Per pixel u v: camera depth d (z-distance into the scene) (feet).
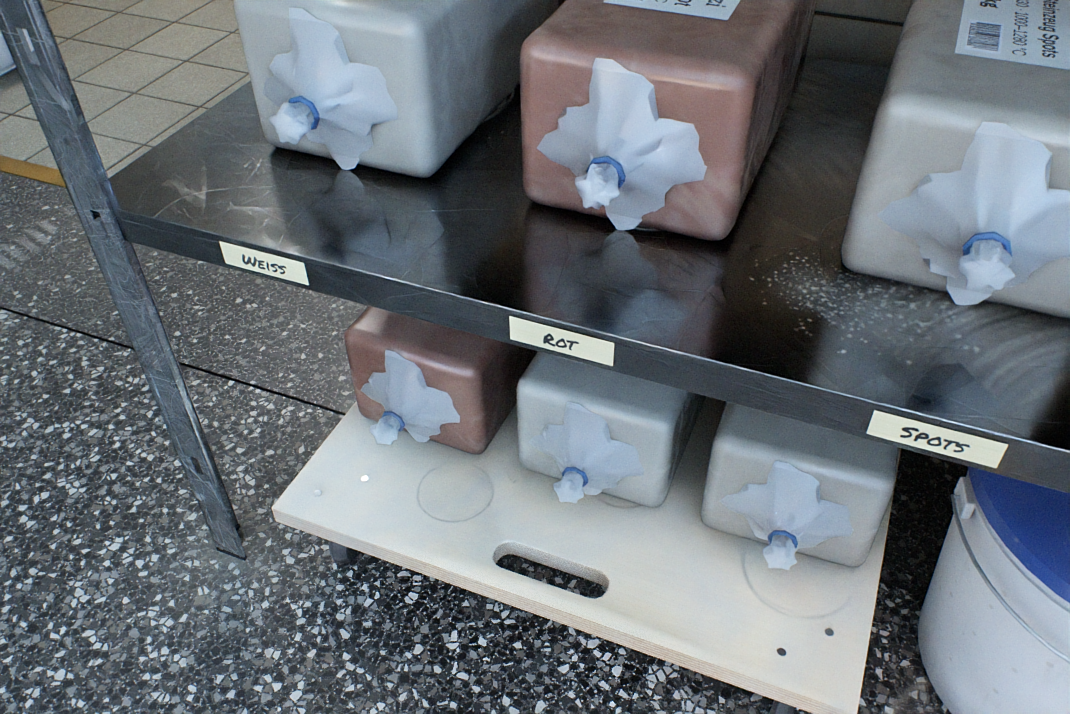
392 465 3.036
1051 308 1.796
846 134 2.393
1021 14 1.926
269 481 3.380
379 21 1.983
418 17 1.981
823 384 1.696
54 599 3.013
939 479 3.356
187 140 2.403
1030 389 1.680
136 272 2.296
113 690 2.773
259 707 2.729
